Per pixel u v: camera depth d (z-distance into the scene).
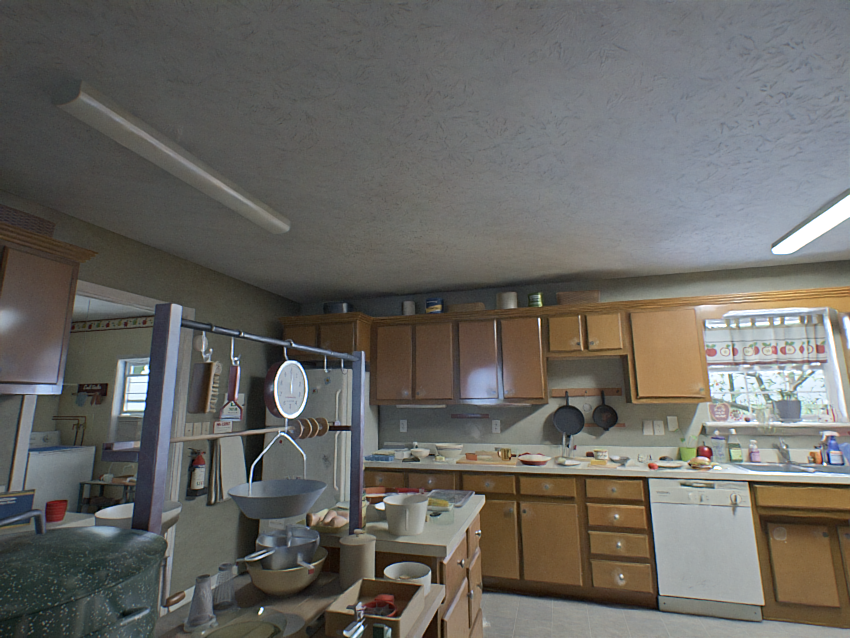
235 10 1.225
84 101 1.492
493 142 1.861
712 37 1.331
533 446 3.872
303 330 4.050
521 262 3.477
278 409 1.143
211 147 1.879
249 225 2.707
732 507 2.878
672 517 2.962
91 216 2.557
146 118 1.685
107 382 5.415
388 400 4.028
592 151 1.935
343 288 4.221
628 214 2.595
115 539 0.626
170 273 3.189
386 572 1.433
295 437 1.382
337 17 1.250
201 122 1.712
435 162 2.012
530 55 1.394
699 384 3.332
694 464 3.050
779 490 2.829
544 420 3.905
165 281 3.143
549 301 4.078
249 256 3.278
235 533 3.660
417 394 3.915
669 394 3.377
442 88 1.537
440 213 2.558
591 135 1.818
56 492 4.765
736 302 3.366
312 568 1.339
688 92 1.568
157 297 3.071
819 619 2.748
